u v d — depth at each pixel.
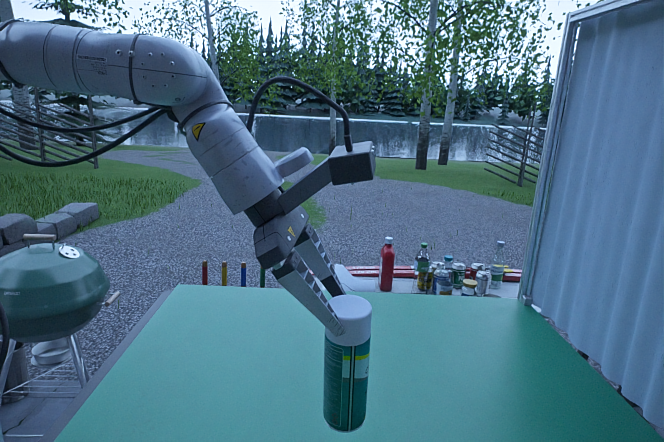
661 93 1.091
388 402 1.082
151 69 0.472
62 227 4.716
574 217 1.447
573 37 1.440
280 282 0.526
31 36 0.481
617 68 1.259
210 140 0.508
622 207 1.208
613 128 1.260
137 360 1.198
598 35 1.349
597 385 1.194
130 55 0.471
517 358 1.300
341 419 0.627
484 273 2.041
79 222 5.060
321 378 1.160
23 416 2.228
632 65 1.198
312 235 0.634
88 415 0.992
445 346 1.343
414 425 1.011
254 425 0.986
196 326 1.383
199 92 0.528
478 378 1.195
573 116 1.471
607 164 1.278
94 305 1.941
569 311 1.452
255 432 0.966
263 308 1.520
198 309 1.491
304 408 1.046
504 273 2.236
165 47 0.472
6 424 2.173
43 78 0.496
